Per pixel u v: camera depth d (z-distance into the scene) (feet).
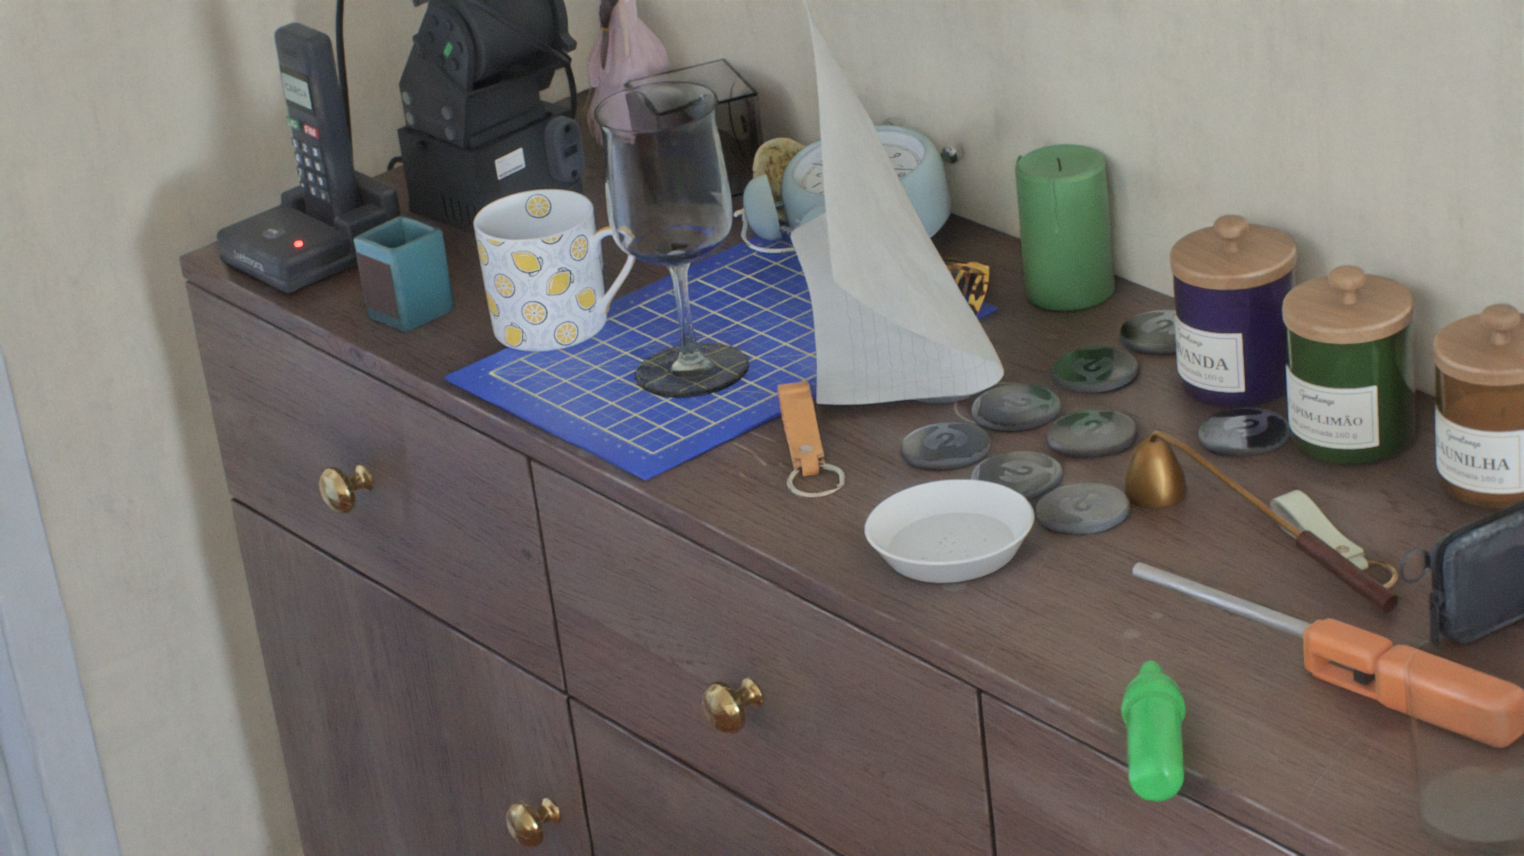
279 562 8.941
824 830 7.359
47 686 9.223
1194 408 7.460
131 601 9.345
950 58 8.231
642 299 8.193
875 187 7.427
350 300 8.388
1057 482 7.227
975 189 8.346
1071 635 6.732
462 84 8.416
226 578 9.517
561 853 8.337
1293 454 7.242
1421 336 7.364
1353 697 6.440
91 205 8.908
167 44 8.907
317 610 8.875
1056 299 7.905
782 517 7.251
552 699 8.077
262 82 9.117
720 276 8.254
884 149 7.812
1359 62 7.200
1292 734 6.358
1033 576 6.937
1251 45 7.428
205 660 9.555
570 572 7.783
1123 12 7.701
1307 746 6.320
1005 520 7.095
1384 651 6.386
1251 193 7.603
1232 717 6.427
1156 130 7.765
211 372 8.826
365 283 8.232
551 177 8.702
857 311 7.925
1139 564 6.748
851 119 7.444
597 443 7.601
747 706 7.410
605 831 8.122
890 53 8.401
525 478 7.779
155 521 9.317
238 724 9.690
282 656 9.146
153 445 9.241
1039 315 7.917
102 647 9.331
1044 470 7.259
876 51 8.441
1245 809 6.212
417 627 8.474
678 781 7.764
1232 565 6.889
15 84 8.671
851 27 8.481
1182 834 6.386
